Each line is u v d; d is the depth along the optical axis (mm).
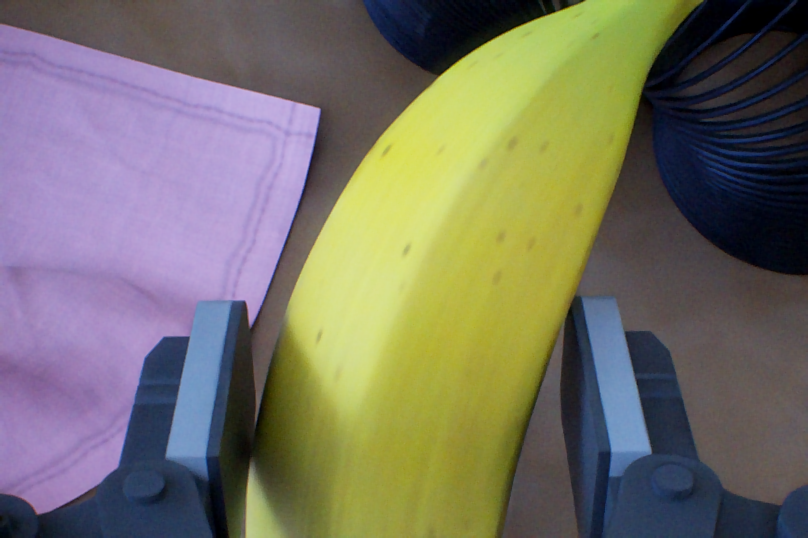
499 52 179
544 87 172
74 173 312
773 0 318
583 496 177
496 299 173
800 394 303
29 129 316
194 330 182
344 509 177
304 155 311
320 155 317
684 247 313
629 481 156
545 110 172
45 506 288
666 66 304
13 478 290
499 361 175
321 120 319
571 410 189
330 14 328
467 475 179
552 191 173
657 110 306
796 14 323
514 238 172
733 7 316
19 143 315
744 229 297
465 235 171
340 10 328
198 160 314
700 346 306
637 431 165
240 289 305
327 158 317
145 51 324
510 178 171
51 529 157
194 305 299
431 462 177
